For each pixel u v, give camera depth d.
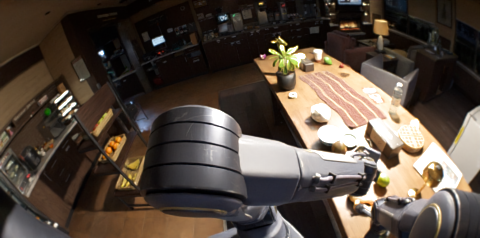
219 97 3.407
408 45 2.814
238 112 2.841
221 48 4.172
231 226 1.421
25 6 0.601
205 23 4.306
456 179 0.291
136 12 3.832
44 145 1.892
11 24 0.573
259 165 0.147
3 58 0.869
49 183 1.487
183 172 0.109
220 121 0.145
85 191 2.133
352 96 1.016
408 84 1.238
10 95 1.194
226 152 0.132
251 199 0.146
